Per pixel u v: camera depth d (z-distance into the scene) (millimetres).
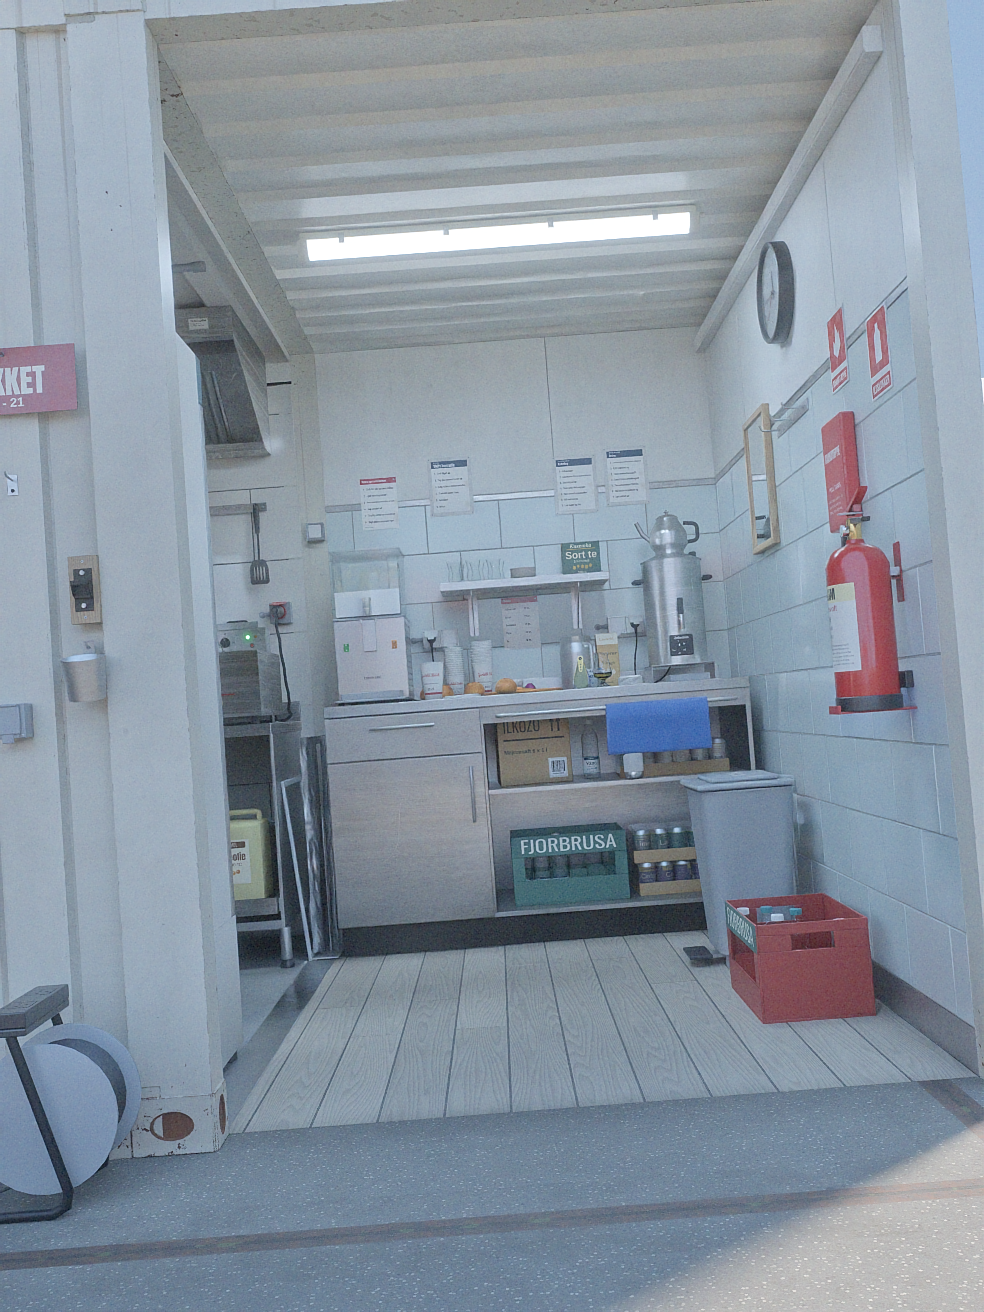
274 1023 3533
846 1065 2760
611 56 2938
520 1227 2034
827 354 3337
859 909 3427
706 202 3819
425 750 4416
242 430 4917
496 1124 2546
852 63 2820
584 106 3155
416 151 3354
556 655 5030
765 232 3780
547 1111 2603
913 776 2897
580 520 5055
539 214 3815
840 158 3099
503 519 5054
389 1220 2102
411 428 5070
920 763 2842
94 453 2570
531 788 4448
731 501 4756
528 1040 3161
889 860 3125
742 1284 1783
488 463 5064
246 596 5038
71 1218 2215
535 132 3314
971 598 2565
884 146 2776
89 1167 2247
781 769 4249
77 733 2567
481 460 5065
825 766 3672
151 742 2544
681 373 5083
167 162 3329
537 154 3398
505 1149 2398
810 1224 1964
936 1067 2699
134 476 2568
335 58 2868
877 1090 2580
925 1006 2932
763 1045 2962
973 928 2590
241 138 3178
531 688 4808
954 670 2589
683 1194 2119
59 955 2529
